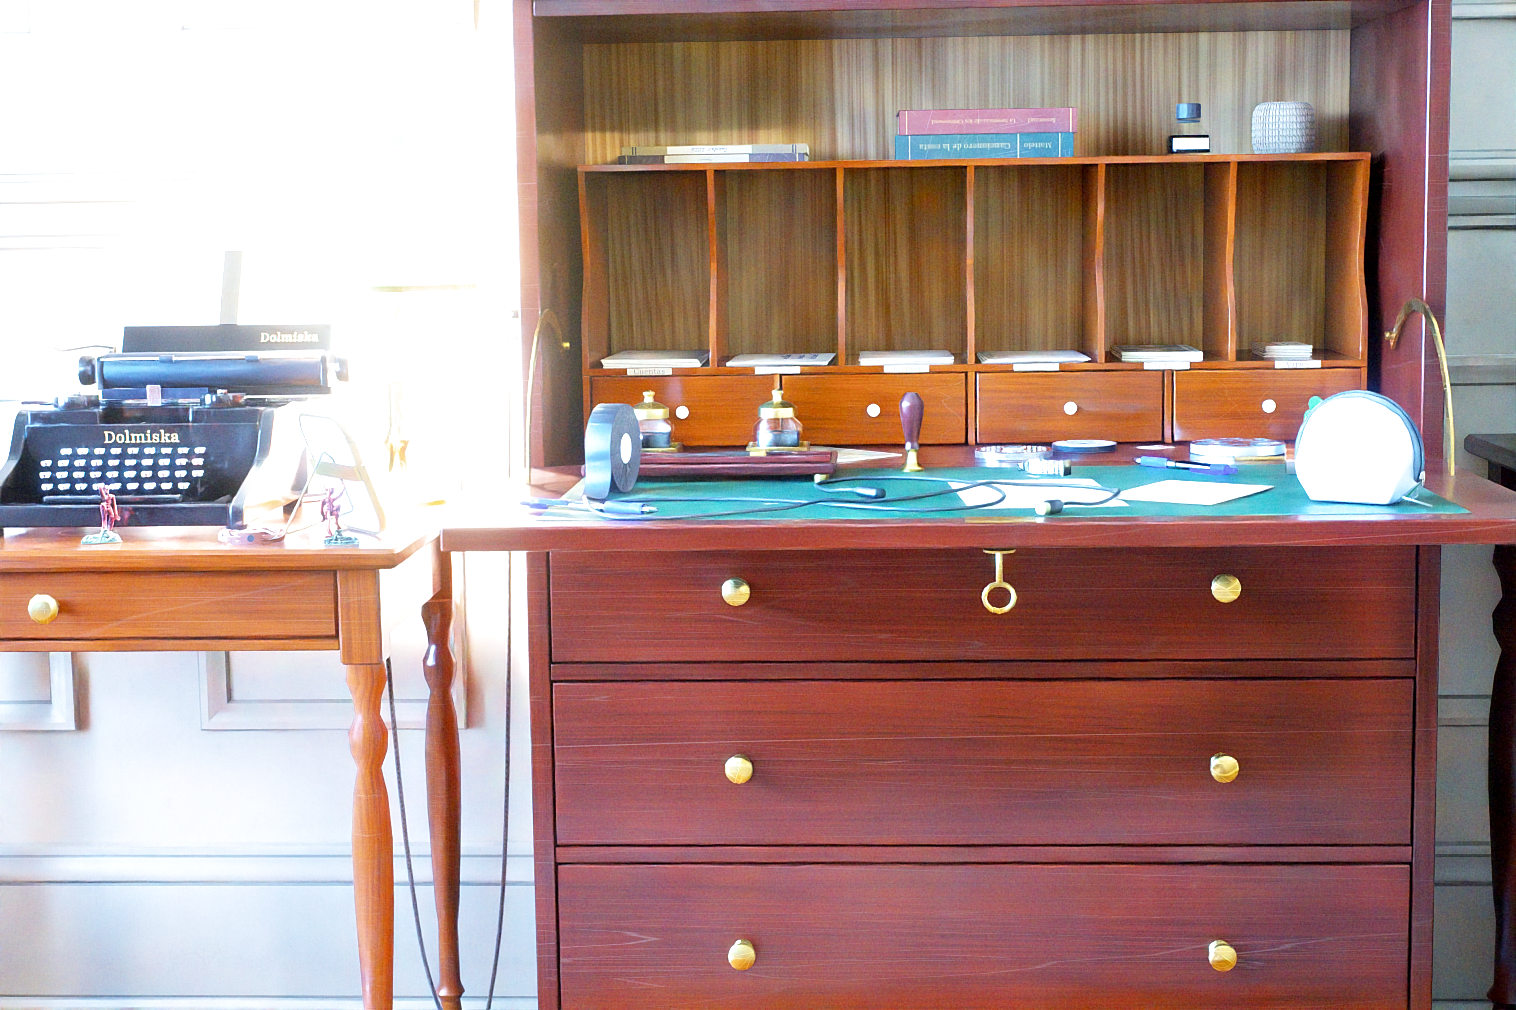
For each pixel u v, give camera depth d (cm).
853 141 281.9
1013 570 246.5
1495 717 280.9
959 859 250.8
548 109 252.8
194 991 304.4
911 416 236.1
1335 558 244.5
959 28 266.4
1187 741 247.7
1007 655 247.6
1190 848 249.3
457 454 294.6
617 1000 254.5
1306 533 196.7
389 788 301.7
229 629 246.7
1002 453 247.1
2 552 244.4
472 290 293.3
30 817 304.7
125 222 292.8
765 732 250.0
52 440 265.6
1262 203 280.2
